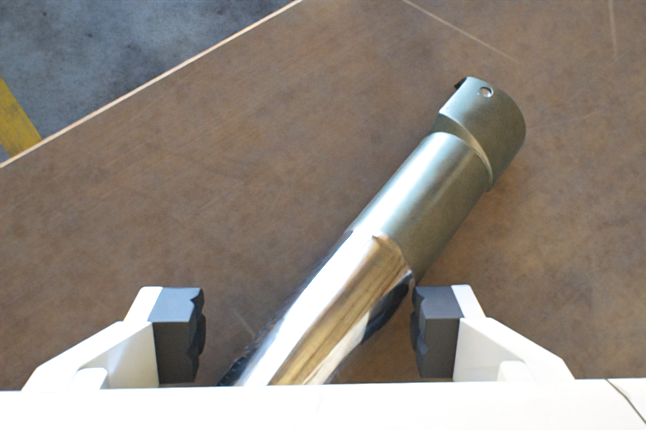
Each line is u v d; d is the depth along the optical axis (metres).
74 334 0.154
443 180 0.156
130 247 0.164
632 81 0.204
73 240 0.162
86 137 0.174
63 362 0.109
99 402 0.090
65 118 1.002
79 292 0.158
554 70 0.202
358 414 0.089
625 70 0.206
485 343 0.124
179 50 1.076
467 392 0.095
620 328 0.171
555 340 0.167
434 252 0.152
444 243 0.156
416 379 0.159
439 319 0.130
